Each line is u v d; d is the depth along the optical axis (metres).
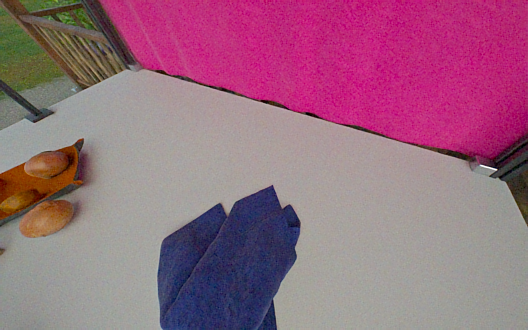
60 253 0.395
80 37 1.391
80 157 0.572
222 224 0.431
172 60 0.870
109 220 0.442
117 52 0.907
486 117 0.487
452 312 0.330
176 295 0.321
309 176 0.523
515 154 0.461
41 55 2.775
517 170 0.474
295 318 0.325
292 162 0.557
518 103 0.438
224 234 0.395
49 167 0.491
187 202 0.472
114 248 0.401
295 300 0.342
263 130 0.652
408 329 0.316
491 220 0.439
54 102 1.950
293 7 0.486
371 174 0.527
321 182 0.510
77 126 0.670
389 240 0.410
